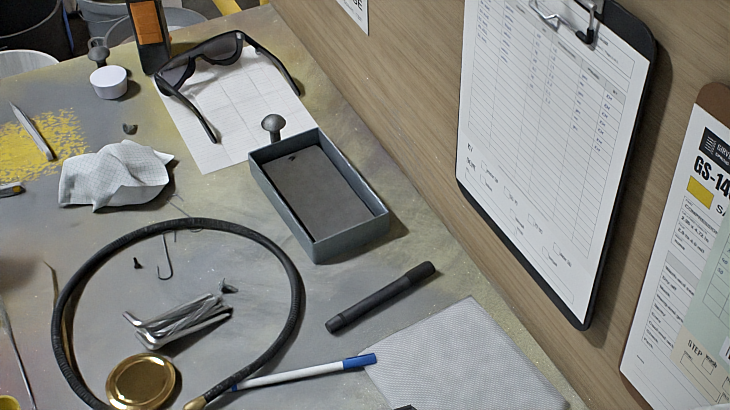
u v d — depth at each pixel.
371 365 0.894
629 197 0.671
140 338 0.920
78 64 1.292
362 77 1.117
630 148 0.627
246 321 0.945
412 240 1.022
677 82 0.578
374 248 1.015
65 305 0.969
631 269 0.702
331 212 1.033
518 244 0.836
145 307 0.963
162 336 0.920
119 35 2.263
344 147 1.142
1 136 1.180
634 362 0.717
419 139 1.014
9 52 2.272
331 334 0.930
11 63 2.294
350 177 1.078
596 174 0.675
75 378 0.882
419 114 0.989
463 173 0.896
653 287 0.658
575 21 0.635
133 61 1.293
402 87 1.008
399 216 1.050
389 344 0.908
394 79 1.022
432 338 0.916
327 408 0.866
